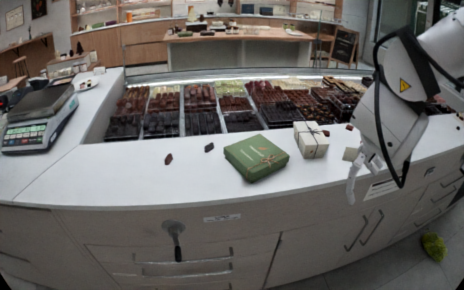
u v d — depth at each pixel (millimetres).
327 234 823
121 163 669
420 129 229
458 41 163
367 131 285
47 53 3877
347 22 1482
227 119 1115
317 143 674
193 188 603
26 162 623
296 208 681
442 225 1301
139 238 639
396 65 233
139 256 695
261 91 1289
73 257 670
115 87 1241
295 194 643
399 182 245
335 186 665
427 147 754
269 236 738
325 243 865
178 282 840
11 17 3112
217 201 578
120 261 703
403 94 235
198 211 609
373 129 274
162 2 3995
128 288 842
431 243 1131
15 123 689
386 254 1219
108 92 1116
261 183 624
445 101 1519
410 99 228
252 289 1005
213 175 646
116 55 3989
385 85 276
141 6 3945
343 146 764
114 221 585
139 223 602
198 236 671
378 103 239
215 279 865
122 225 598
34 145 654
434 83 199
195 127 1036
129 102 1187
